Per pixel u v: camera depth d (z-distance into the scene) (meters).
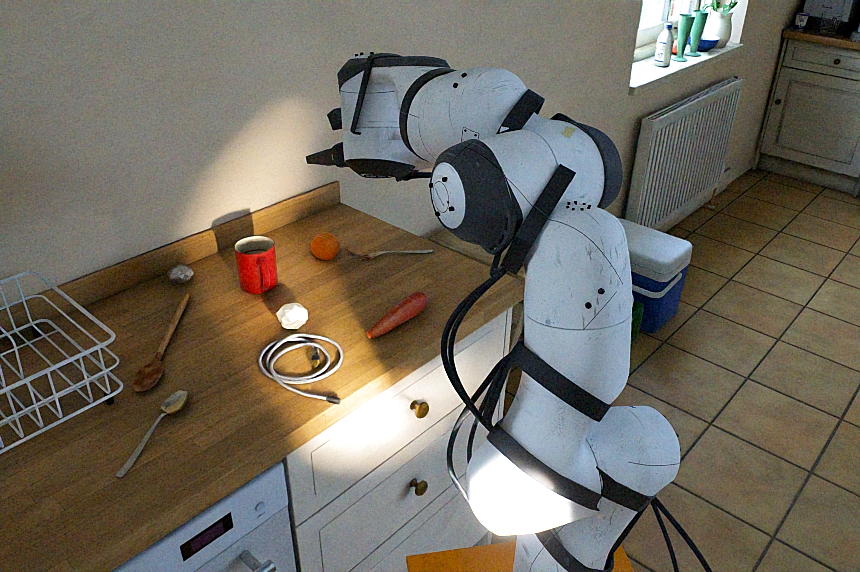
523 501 0.725
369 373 1.232
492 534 2.037
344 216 1.768
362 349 1.292
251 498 1.111
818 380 2.667
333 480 1.264
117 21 1.261
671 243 2.884
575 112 2.605
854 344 2.874
